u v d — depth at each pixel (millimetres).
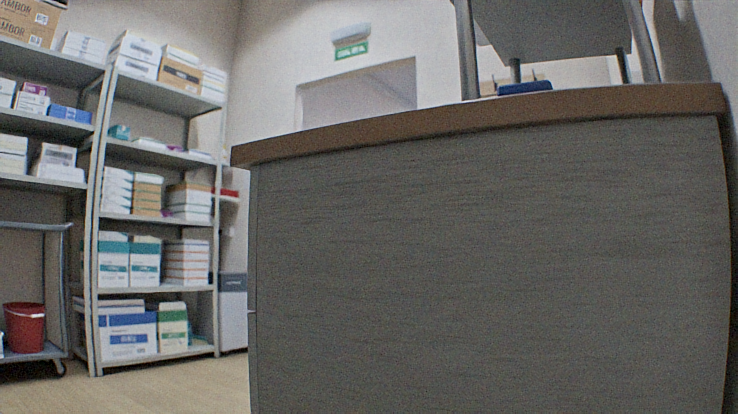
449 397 403
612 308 334
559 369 353
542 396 357
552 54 712
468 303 403
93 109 2567
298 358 500
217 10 3586
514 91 455
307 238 507
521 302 378
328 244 491
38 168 1842
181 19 3228
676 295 304
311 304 496
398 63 2938
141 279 2492
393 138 448
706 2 275
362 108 5824
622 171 339
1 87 1604
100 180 2200
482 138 409
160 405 1809
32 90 1783
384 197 459
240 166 576
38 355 1749
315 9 3313
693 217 301
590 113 347
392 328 442
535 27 623
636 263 327
